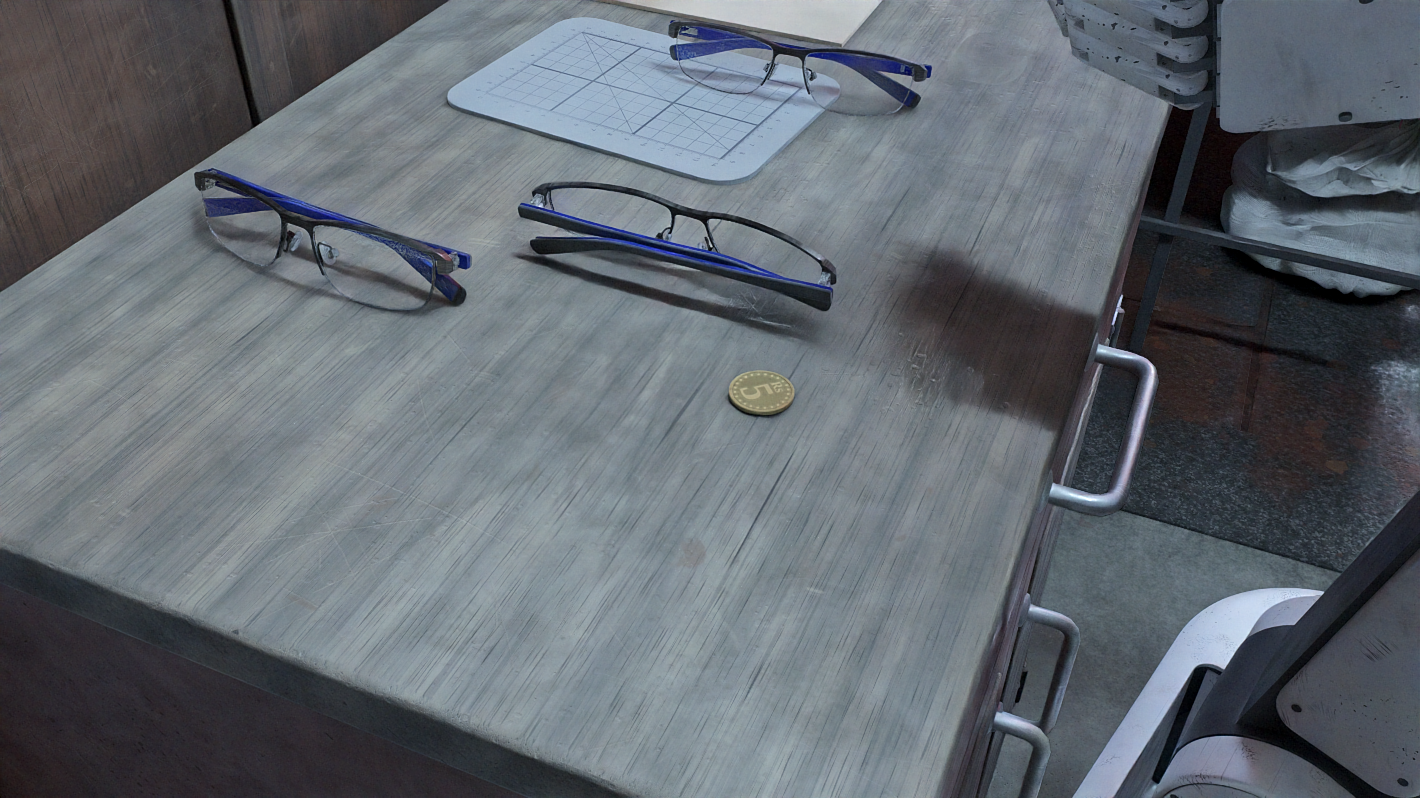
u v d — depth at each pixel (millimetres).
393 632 391
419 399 478
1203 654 1005
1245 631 1024
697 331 514
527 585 407
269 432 462
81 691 489
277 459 451
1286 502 1685
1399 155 1940
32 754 552
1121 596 1555
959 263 556
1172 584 1572
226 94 650
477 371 491
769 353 503
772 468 452
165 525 425
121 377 485
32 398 474
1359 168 1943
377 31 751
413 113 656
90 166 582
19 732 543
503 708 370
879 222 581
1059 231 578
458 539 422
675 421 470
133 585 404
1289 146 2072
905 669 383
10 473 443
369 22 742
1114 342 998
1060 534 1635
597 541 422
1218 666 996
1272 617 903
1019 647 885
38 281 533
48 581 419
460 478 445
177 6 605
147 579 406
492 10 760
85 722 506
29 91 541
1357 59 406
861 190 603
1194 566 1596
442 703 371
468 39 727
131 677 463
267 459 450
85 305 520
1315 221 1983
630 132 639
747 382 485
